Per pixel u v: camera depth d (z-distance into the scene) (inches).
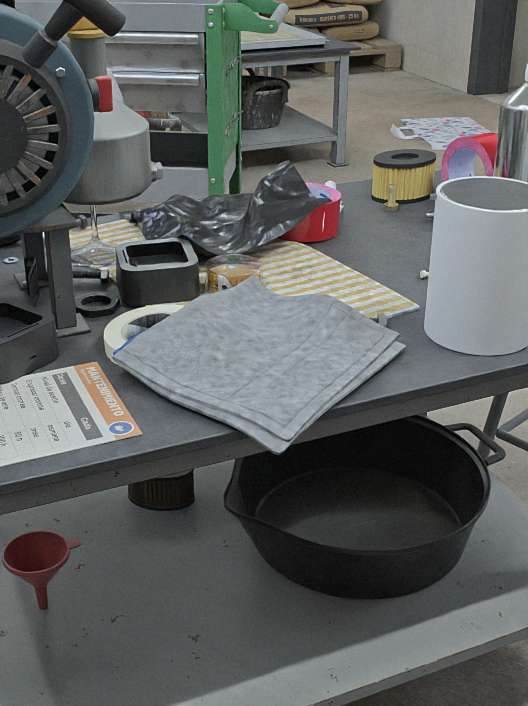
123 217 53.63
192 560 53.22
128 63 87.40
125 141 39.40
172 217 50.59
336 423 37.44
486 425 63.66
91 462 32.25
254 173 143.18
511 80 196.96
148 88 88.25
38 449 32.84
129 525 55.94
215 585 51.42
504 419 81.73
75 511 57.08
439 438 58.03
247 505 55.16
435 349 39.69
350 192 57.77
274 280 45.54
